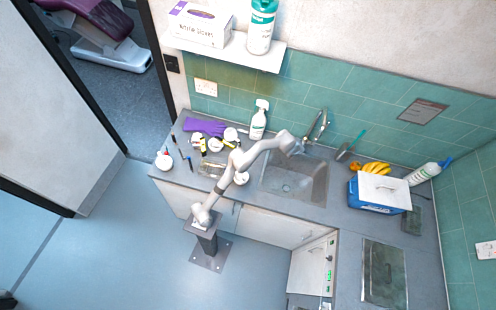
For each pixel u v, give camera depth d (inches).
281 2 28.90
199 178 44.43
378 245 41.13
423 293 38.25
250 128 47.26
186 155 46.55
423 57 30.20
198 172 43.91
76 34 117.67
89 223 75.15
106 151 74.69
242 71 39.24
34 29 45.20
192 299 67.73
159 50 39.76
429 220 44.57
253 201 43.20
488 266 33.65
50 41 48.87
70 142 59.86
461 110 35.11
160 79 45.82
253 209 47.52
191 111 51.99
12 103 44.01
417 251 41.49
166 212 79.06
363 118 41.33
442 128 38.84
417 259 40.82
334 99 39.37
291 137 27.72
